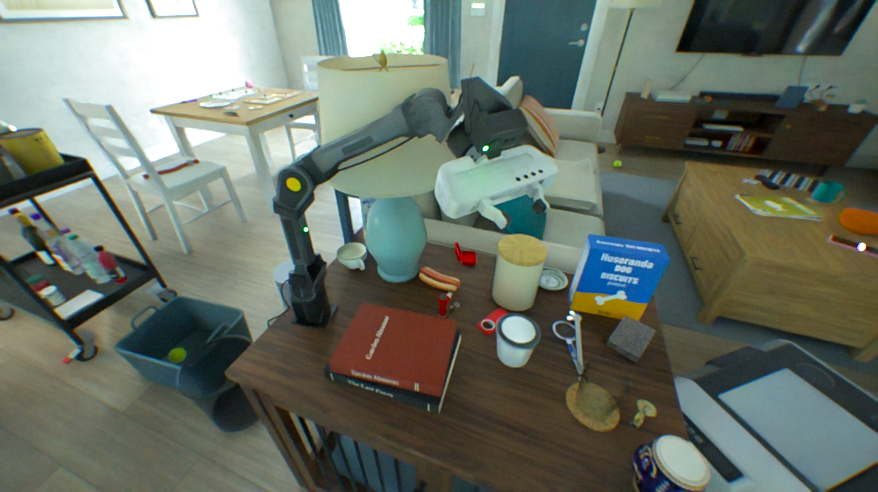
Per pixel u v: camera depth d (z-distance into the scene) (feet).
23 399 4.622
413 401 2.190
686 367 4.939
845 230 5.155
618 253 2.495
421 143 2.193
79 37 9.376
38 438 4.204
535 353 2.559
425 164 2.271
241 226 8.185
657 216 8.382
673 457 1.615
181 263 7.024
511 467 1.932
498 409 2.208
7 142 4.034
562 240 5.104
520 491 1.838
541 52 12.137
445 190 1.538
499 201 1.678
